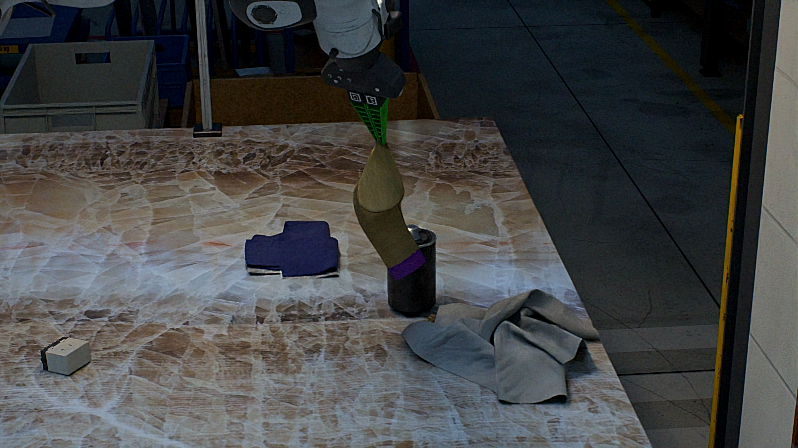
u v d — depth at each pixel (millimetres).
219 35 5914
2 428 1934
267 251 2424
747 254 2359
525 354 2037
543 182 4890
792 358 2160
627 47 6449
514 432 1917
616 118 5521
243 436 1911
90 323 2225
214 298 2305
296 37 5979
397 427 1930
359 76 1925
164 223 2597
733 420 2469
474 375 2059
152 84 4111
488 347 2055
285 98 4897
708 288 4102
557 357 2039
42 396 2014
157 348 2146
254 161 2896
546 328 2074
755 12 2282
